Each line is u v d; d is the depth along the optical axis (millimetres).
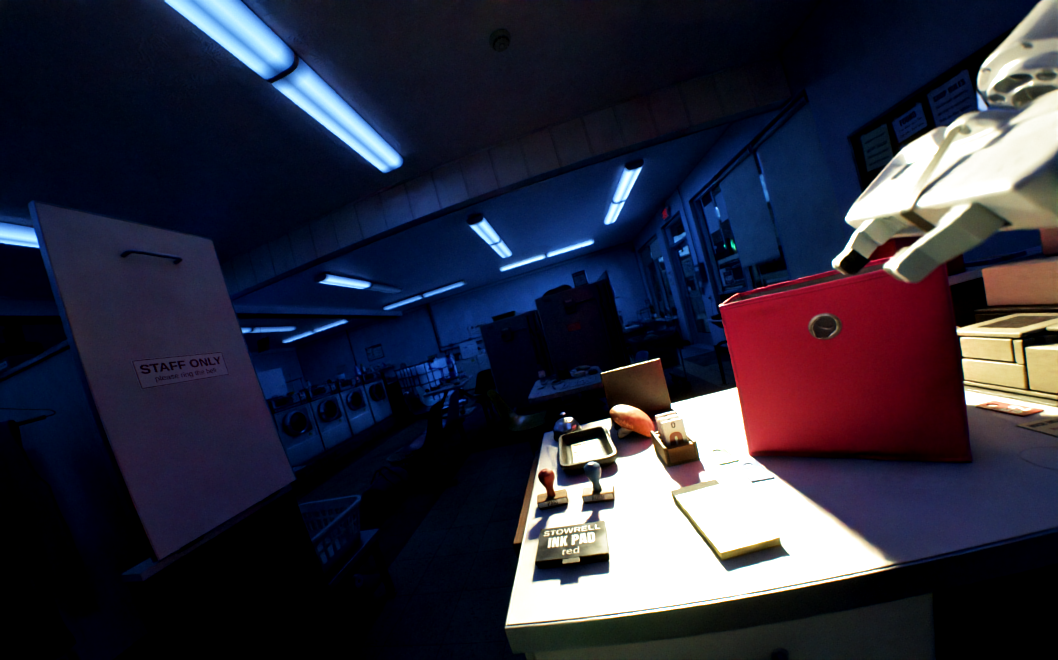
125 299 809
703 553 367
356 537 1600
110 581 1293
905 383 380
